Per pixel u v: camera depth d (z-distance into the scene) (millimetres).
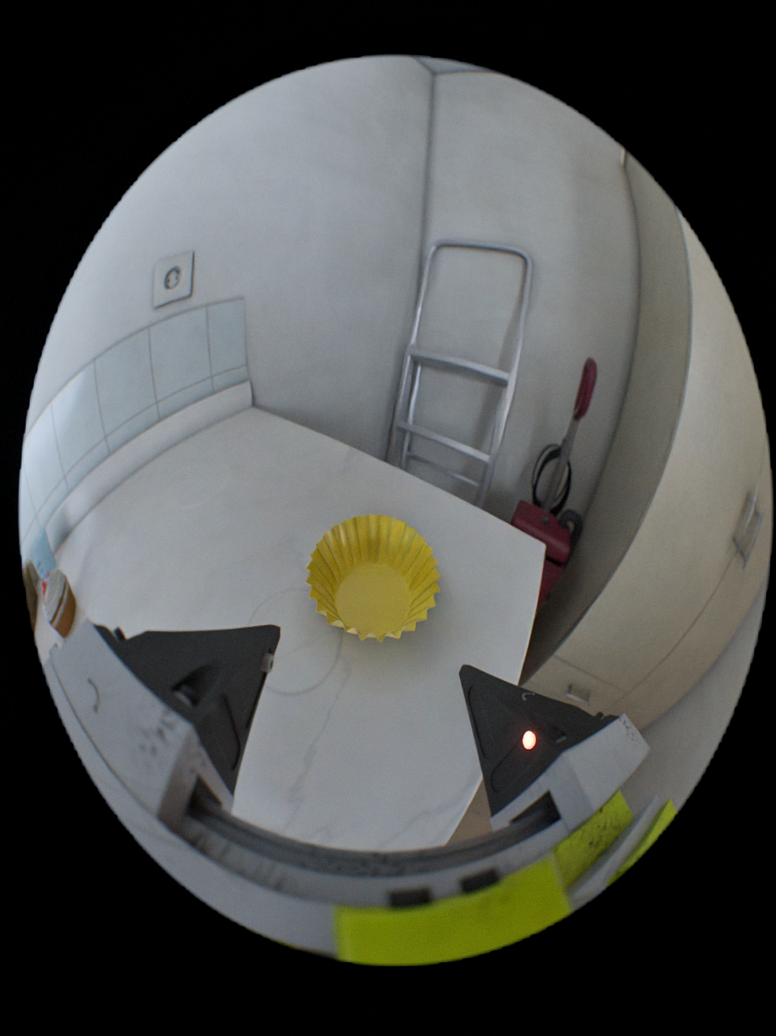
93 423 138
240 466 268
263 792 63
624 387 497
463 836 429
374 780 80
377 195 428
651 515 298
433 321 832
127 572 124
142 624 100
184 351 277
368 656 129
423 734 98
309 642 130
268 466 270
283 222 302
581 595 552
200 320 278
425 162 439
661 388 260
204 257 215
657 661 327
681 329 129
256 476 253
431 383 959
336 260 470
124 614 96
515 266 556
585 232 323
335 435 744
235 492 228
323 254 431
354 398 756
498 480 956
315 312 503
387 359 819
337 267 484
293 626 136
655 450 294
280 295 404
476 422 916
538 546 205
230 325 340
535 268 519
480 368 691
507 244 527
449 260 673
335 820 61
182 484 232
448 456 1056
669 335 185
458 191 488
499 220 488
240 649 58
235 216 210
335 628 140
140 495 206
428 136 341
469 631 144
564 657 560
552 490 663
